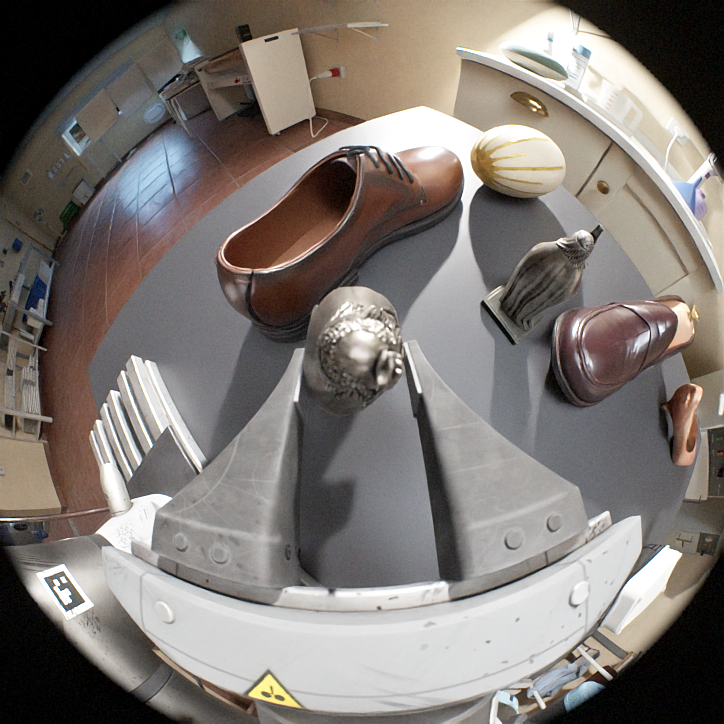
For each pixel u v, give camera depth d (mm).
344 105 1158
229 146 1384
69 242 1615
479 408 199
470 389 203
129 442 167
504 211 244
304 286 158
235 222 258
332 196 213
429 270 228
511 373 204
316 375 70
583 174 304
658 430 168
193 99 1571
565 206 248
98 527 766
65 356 1084
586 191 333
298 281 150
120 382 180
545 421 192
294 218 189
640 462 164
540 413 194
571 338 163
